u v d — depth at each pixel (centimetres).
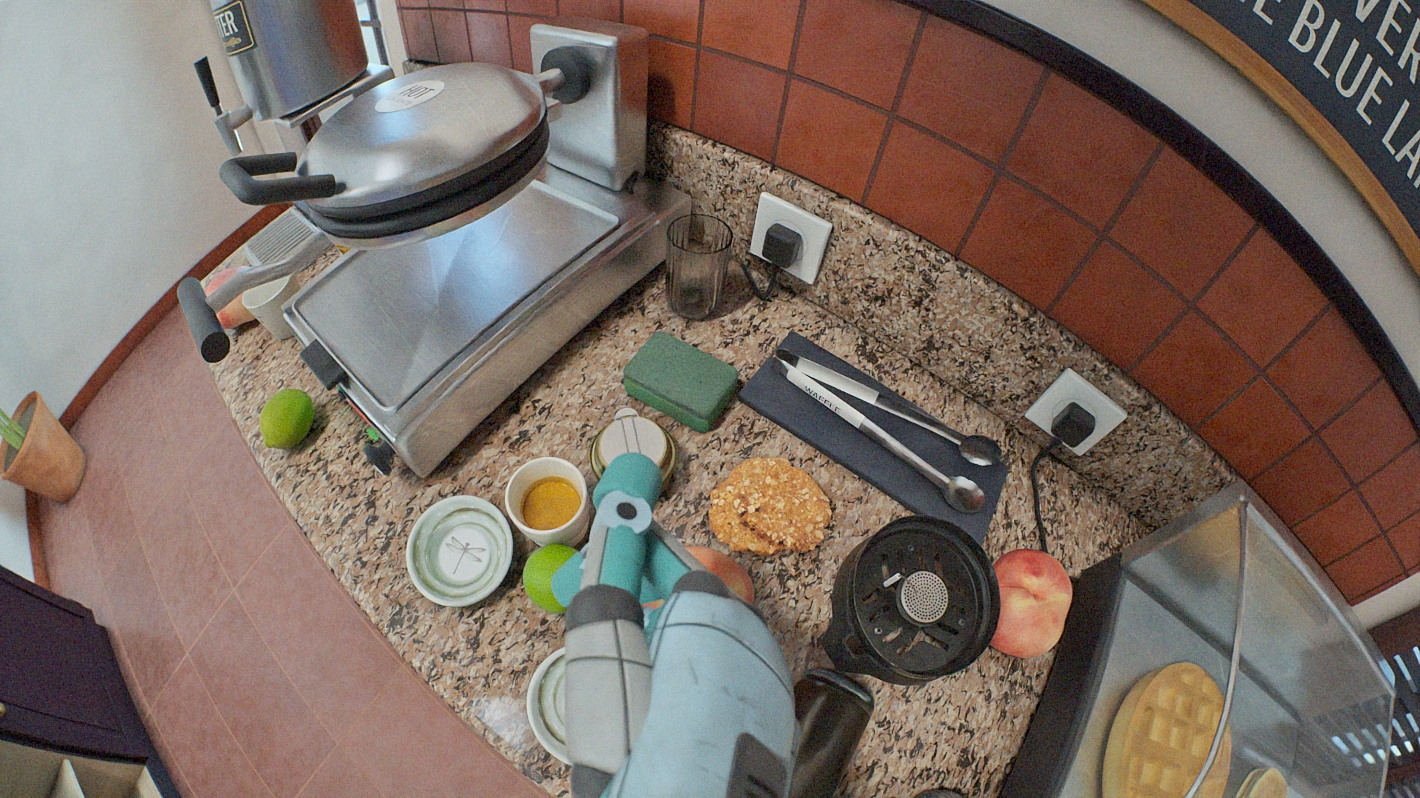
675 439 48.1
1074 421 42.4
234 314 47.1
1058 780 27.2
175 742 80.8
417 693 107.5
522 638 37.7
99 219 103.7
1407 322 13.2
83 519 105.5
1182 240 27.9
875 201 45.5
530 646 37.4
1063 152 30.7
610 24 40.4
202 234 163.2
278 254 56.4
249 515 123.3
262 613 109.3
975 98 32.2
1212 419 34.7
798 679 37.9
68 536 99.7
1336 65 8.7
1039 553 37.3
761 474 45.7
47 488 91.8
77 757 41.1
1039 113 29.7
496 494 43.7
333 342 40.4
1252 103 17.0
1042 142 31.3
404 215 30.7
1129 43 21.4
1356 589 25.8
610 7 43.4
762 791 12.7
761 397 50.1
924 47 31.5
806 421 49.1
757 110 45.2
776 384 51.0
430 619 37.4
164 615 99.9
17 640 39.1
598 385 50.4
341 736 97.5
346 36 41.6
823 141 43.9
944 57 31.2
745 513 43.8
